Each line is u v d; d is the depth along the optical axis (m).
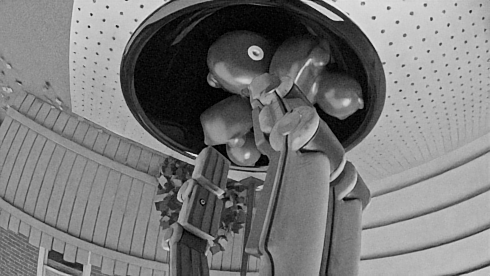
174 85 0.255
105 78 0.335
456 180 0.467
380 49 0.239
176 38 0.205
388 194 0.686
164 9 0.109
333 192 0.062
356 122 0.205
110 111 0.427
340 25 0.108
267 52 0.207
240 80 0.199
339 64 0.210
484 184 0.365
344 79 0.163
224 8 0.191
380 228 0.653
